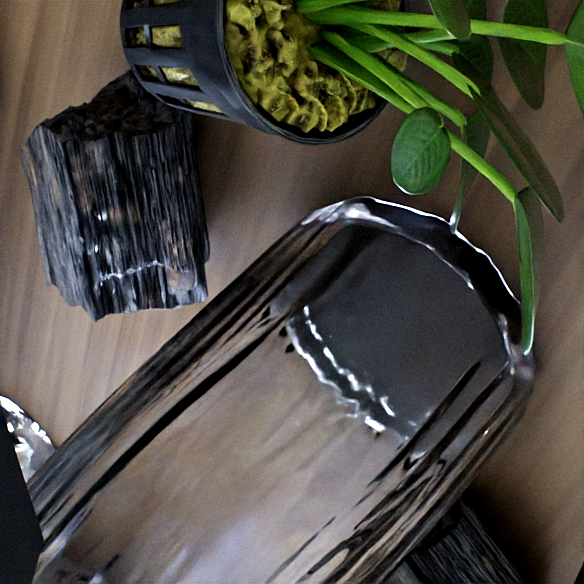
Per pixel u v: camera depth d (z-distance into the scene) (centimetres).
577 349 30.4
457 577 33.1
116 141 31.2
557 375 31.2
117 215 32.2
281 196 33.7
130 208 32.3
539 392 31.9
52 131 30.6
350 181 31.9
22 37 36.5
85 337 42.7
